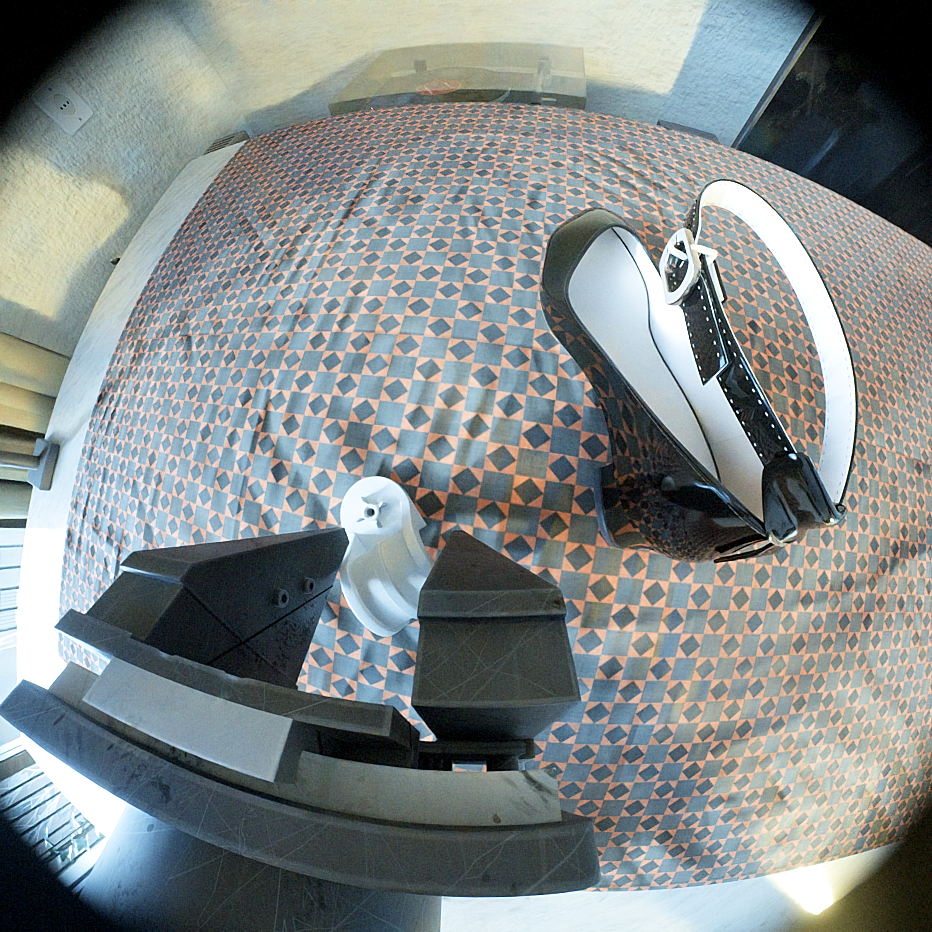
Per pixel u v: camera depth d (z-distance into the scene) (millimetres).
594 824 118
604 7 264
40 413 261
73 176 260
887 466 134
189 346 197
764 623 131
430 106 236
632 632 140
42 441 196
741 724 120
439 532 157
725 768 116
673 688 131
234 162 255
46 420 271
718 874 97
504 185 197
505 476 159
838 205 178
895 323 151
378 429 169
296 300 192
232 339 192
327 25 332
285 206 218
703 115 394
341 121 246
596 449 158
